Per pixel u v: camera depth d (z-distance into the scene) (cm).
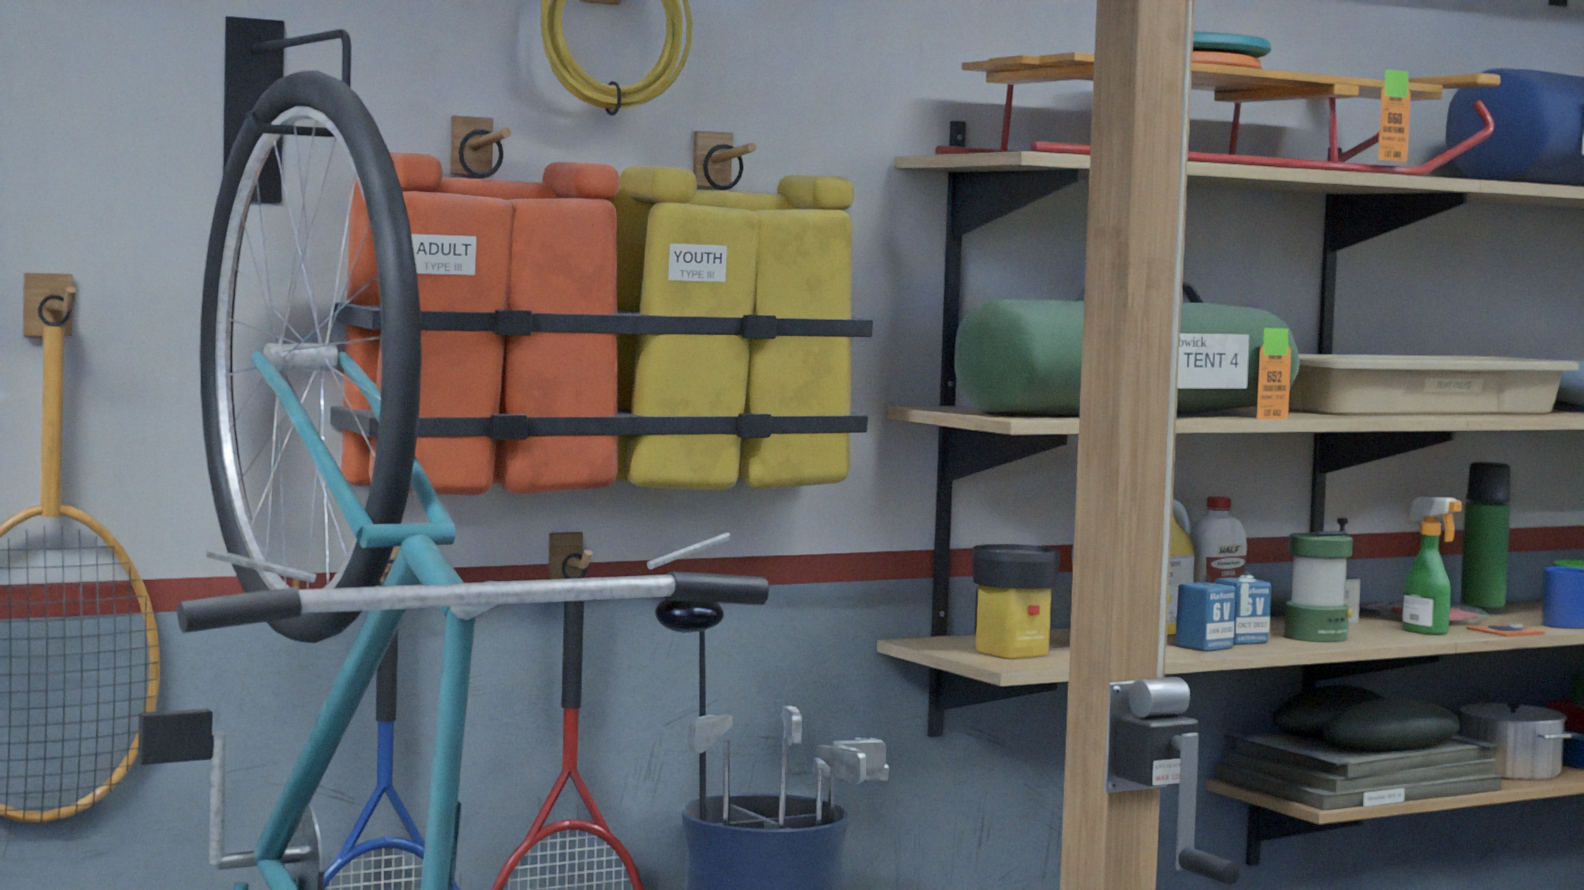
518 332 330.8
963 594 391.2
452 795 254.5
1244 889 426.3
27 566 311.4
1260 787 408.7
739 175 359.8
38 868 319.8
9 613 310.2
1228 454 416.9
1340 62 422.7
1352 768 398.0
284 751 335.6
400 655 343.1
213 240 312.8
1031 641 368.5
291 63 328.6
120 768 322.2
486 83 343.0
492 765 351.6
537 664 354.0
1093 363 314.9
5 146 310.6
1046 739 401.9
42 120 312.7
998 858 398.8
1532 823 461.7
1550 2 446.3
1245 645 388.4
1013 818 399.7
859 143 374.8
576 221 334.7
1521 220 447.9
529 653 353.2
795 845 348.3
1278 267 419.3
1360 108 425.9
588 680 358.4
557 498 353.6
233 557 232.9
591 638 358.1
